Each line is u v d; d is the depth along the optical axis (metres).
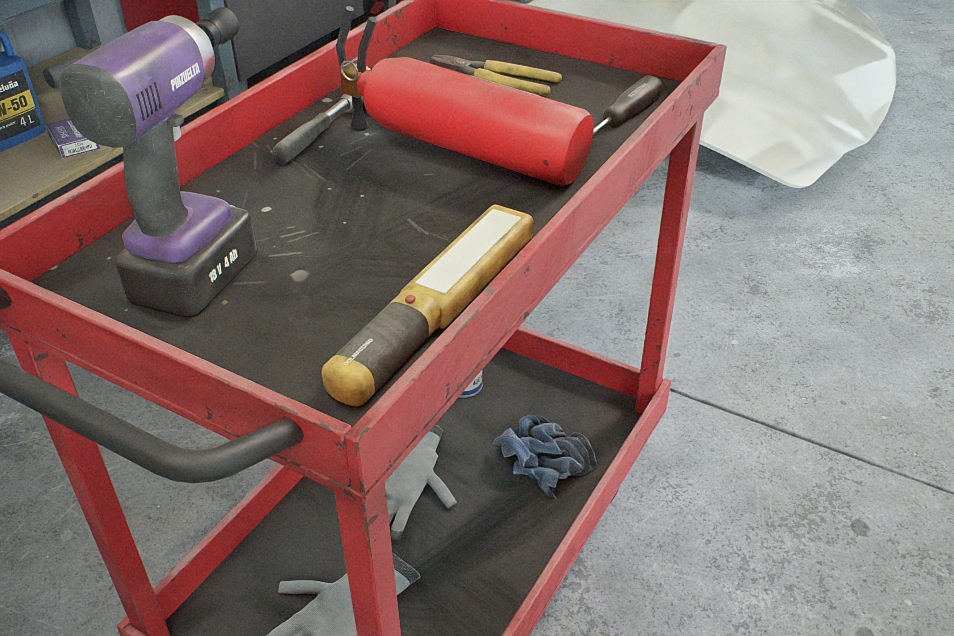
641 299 2.076
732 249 2.224
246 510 1.333
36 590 1.499
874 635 1.424
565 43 1.267
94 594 1.493
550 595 1.269
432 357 0.711
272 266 0.901
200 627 1.238
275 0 2.736
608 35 1.227
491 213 0.913
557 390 1.586
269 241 0.934
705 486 1.656
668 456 1.712
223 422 0.728
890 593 1.482
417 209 0.978
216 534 1.288
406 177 1.029
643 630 1.434
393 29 1.273
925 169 2.507
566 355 1.600
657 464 1.697
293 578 1.296
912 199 2.390
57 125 2.264
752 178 2.478
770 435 1.751
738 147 2.325
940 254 2.201
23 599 1.486
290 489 1.420
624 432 1.508
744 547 1.553
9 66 2.170
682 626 1.439
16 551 1.559
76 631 1.441
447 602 1.264
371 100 1.039
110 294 0.868
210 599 1.271
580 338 1.974
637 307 2.054
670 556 1.540
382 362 0.747
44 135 2.298
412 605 1.261
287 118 1.137
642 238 2.263
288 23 2.816
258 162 1.058
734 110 2.418
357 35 1.207
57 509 1.628
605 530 1.583
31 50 2.632
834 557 1.536
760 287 2.107
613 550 1.550
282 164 1.052
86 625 1.449
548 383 1.600
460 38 1.328
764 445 1.731
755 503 1.625
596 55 1.253
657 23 2.653
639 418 1.455
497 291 0.777
